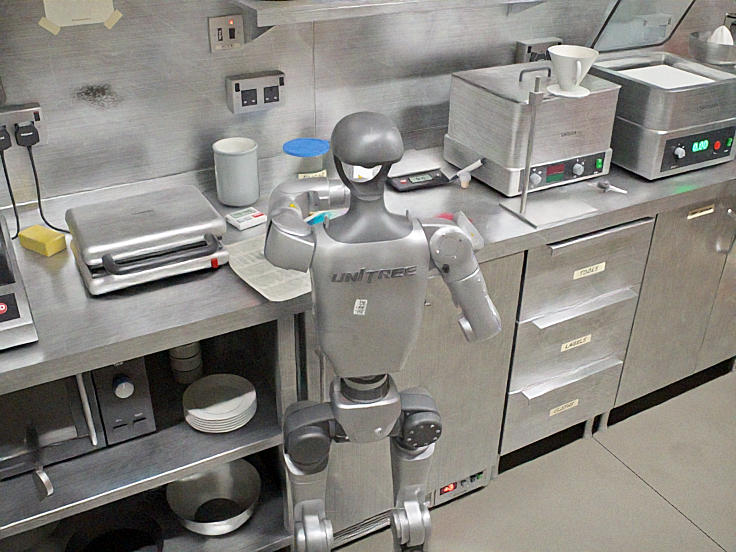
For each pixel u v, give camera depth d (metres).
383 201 1.276
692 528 2.152
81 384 1.513
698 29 2.642
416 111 2.210
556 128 1.926
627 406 2.632
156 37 1.756
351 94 2.079
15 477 1.595
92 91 1.738
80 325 1.431
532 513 2.204
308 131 2.066
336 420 1.477
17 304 1.351
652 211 1.994
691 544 2.102
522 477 2.331
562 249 1.875
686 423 2.554
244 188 1.872
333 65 2.013
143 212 1.590
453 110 2.077
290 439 1.487
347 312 1.315
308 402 1.547
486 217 1.867
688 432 2.514
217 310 1.483
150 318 1.455
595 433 2.509
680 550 2.083
